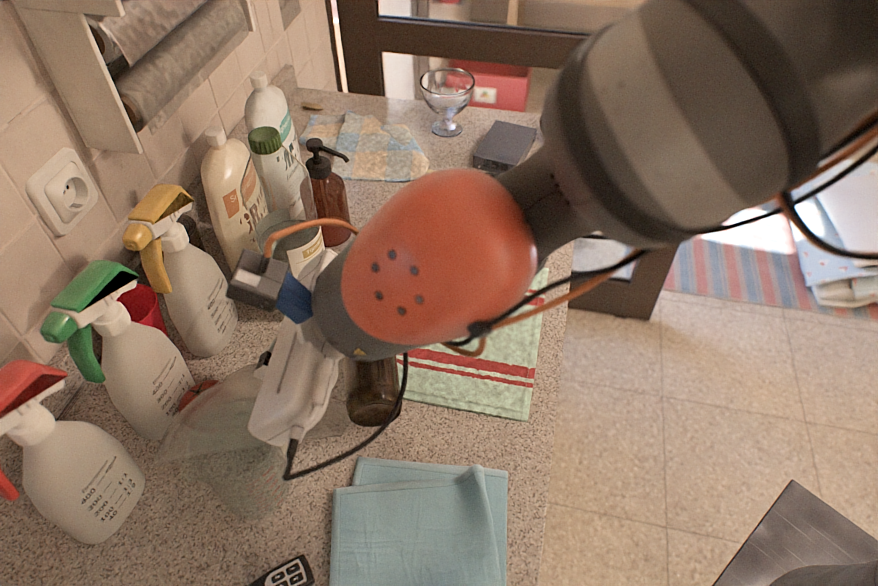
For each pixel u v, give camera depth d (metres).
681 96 0.301
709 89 0.295
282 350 0.577
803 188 2.312
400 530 0.640
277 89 0.889
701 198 0.326
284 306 0.531
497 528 0.645
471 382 0.768
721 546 1.509
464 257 0.401
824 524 0.759
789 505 0.776
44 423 0.529
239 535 0.645
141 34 0.693
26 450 0.542
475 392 0.758
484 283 0.405
